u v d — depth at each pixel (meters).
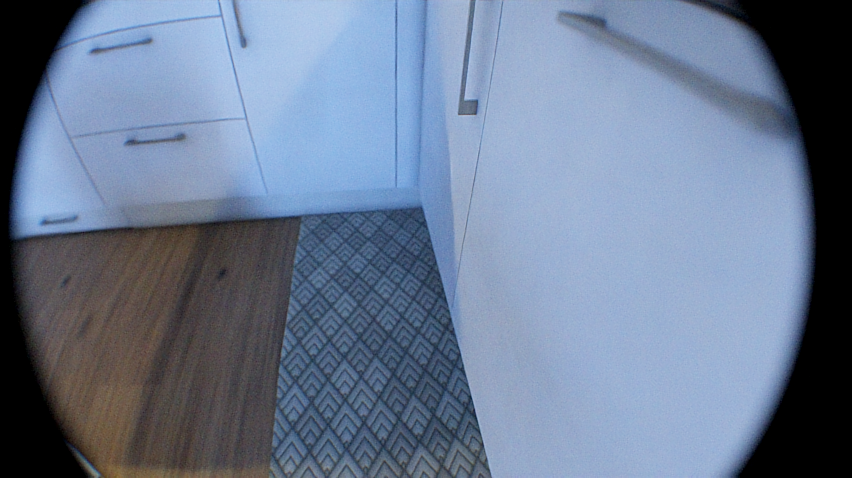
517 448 0.479
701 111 0.176
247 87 0.968
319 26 0.892
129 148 1.022
